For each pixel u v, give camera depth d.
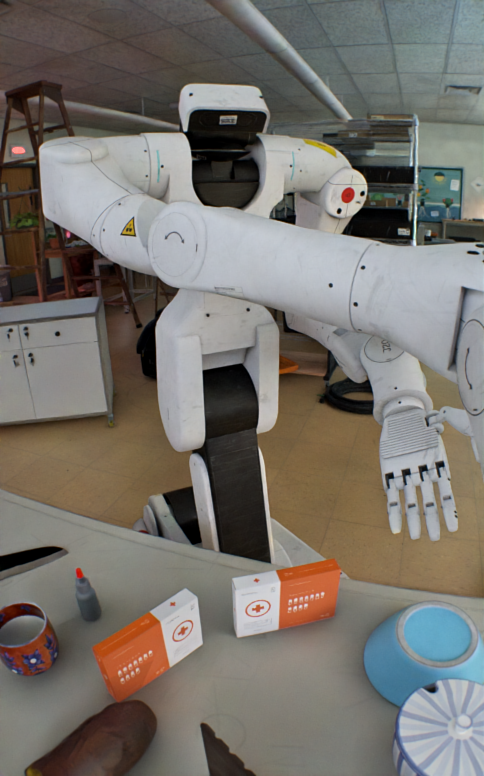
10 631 0.487
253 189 0.712
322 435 2.522
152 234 0.468
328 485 2.077
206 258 0.432
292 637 0.525
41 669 0.447
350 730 0.398
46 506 0.793
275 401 0.880
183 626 0.484
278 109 7.639
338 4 3.068
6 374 2.488
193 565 0.655
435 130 8.213
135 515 1.919
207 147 0.663
